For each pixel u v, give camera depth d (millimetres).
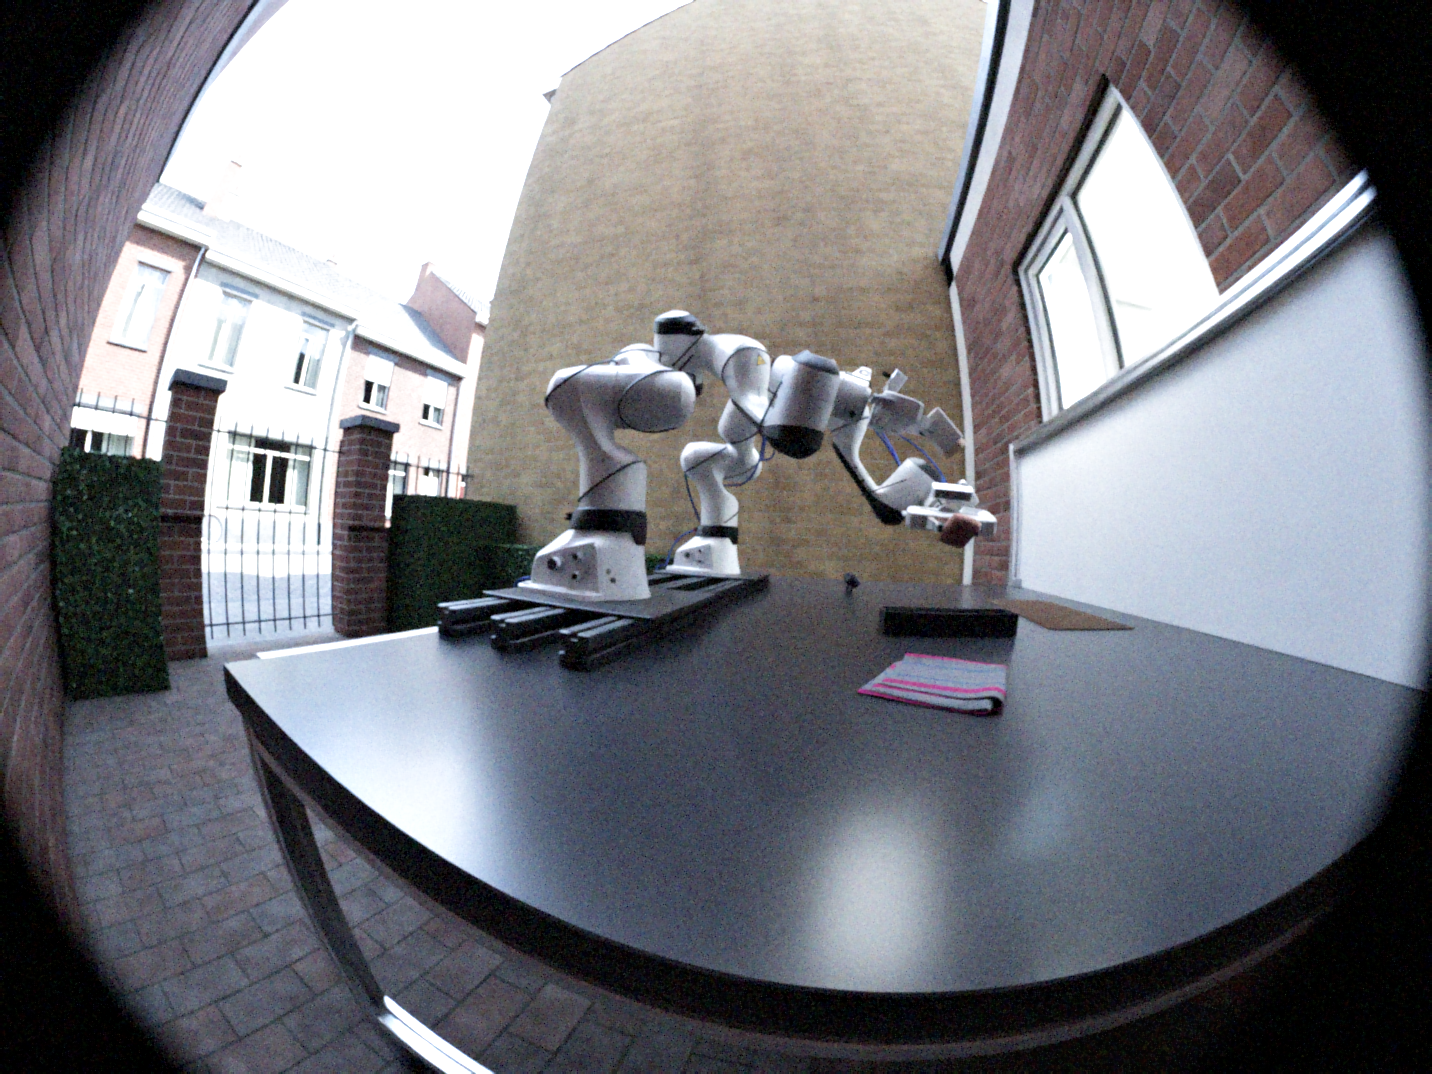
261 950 302
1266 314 254
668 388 706
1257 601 330
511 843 166
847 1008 87
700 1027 111
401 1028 229
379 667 368
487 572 3255
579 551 687
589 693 394
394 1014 247
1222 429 428
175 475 1283
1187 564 546
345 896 567
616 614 576
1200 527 509
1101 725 257
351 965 257
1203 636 448
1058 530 1217
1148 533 700
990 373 2096
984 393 2233
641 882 152
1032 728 284
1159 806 131
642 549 737
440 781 206
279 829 246
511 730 293
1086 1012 52
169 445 1229
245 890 418
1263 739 126
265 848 576
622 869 160
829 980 95
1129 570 776
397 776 198
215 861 434
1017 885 121
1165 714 237
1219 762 136
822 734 320
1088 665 427
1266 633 297
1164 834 107
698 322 955
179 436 1285
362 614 2651
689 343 959
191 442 1364
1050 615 817
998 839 158
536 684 401
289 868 252
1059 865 123
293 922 419
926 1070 277
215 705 1085
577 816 199
